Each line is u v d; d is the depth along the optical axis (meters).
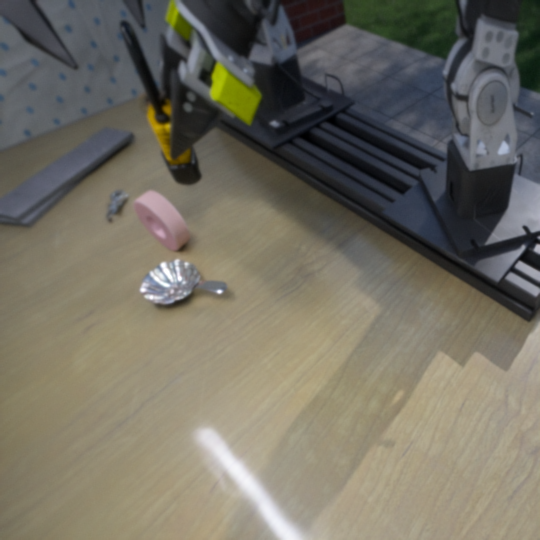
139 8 0.319
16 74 0.650
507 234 0.464
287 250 0.531
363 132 0.646
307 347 0.437
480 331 0.452
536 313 0.469
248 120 0.286
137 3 0.318
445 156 0.595
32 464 0.359
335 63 2.929
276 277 0.501
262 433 0.378
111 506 0.338
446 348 0.438
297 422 0.385
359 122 0.655
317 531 0.328
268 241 0.542
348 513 0.336
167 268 0.493
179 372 0.417
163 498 0.342
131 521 0.331
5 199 0.570
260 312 0.467
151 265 0.512
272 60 0.589
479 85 0.370
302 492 0.346
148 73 0.279
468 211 0.471
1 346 0.436
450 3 3.848
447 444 0.373
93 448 0.368
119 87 0.766
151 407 0.393
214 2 0.275
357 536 0.326
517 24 3.498
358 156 0.594
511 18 0.342
